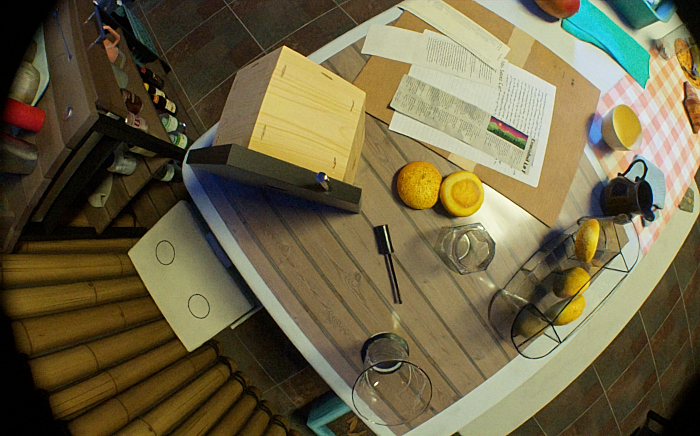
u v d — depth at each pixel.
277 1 1.314
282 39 1.305
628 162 0.542
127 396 0.608
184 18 1.313
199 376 0.984
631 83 0.549
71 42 0.441
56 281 0.622
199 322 0.905
